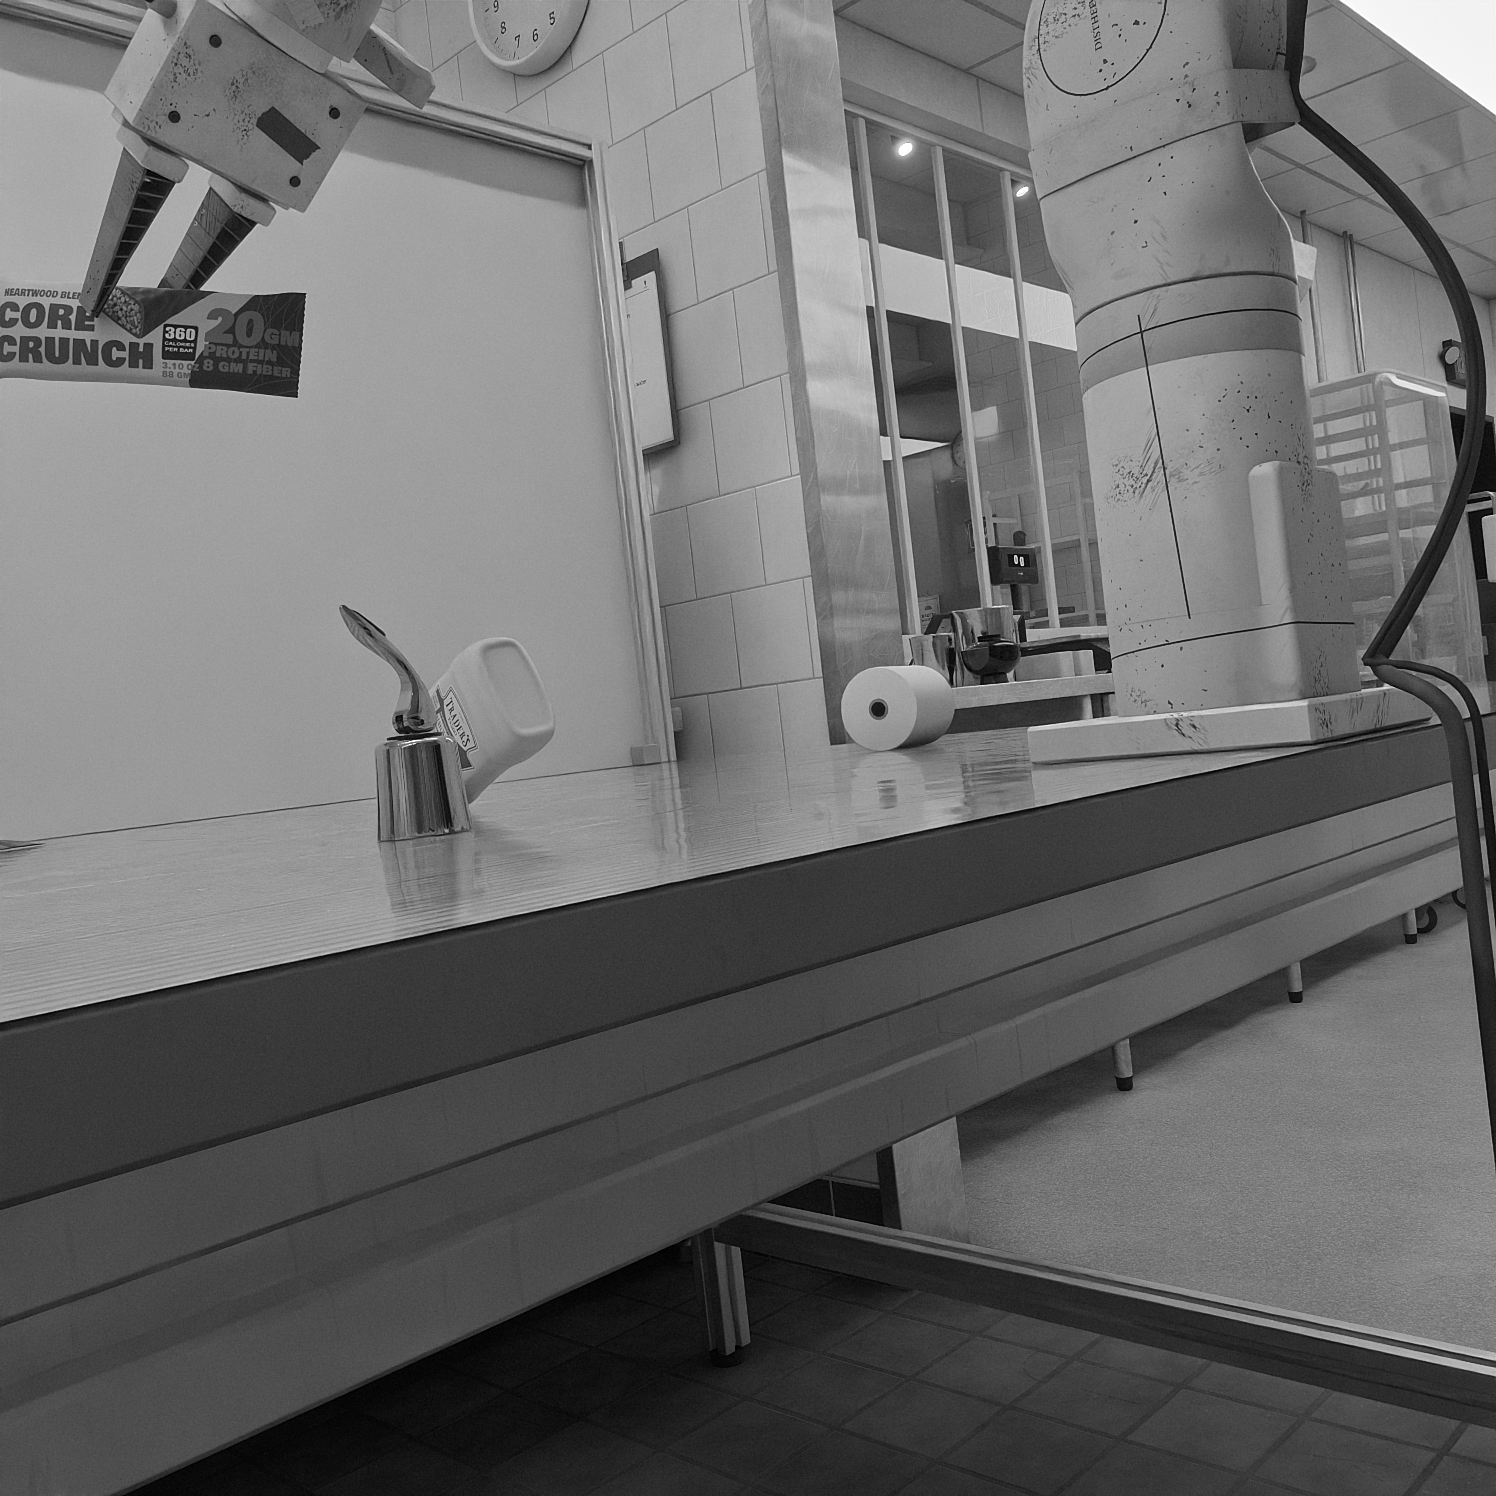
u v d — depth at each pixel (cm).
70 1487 20.7
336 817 104.5
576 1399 193.1
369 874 40.6
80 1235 21.1
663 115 233.0
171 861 62.9
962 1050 36.5
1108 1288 155.0
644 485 202.1
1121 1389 179.1
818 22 224.5
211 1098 21.6
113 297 82.3
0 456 144.3
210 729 157.6
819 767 94.6
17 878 63.2
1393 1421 164.6
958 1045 36.4
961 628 311.9
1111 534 61.1
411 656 176.4
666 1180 29.2
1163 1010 43.7
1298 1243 218.6
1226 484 57.7
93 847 97.5
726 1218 30.4
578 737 194.0
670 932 28.4
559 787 120.2
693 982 28.7
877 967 34.4
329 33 76.0
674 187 232.6
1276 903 52.2
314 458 169.1
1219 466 57.7
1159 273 58.2
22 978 24.5
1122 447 59.9
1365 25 422.4
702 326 230.8
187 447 158.2
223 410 161.5
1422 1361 131.6
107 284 80.6
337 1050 23.1
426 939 24.5
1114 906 42.2
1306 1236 221.0
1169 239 57.9
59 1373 21.5
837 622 216.6
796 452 219.3
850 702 120.7
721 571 232.2
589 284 201.7
